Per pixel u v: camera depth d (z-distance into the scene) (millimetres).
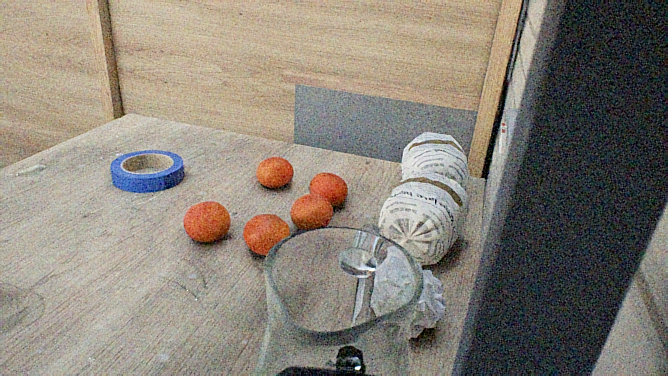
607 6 111
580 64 118
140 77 1564
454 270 630
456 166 733
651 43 112
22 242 619
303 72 1390
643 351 197
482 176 1365
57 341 478
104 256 605
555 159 130
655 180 124
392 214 610
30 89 1724
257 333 507
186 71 1504
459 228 628
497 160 556
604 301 143
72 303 527
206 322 516
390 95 1343
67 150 874
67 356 463
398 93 1334
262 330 511
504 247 145
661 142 120
